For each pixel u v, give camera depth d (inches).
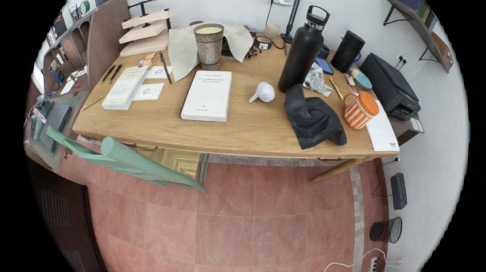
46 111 10.07
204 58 15.82
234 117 14.69
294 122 14.80
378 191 41.25
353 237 32.41
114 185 33.00
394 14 13.32
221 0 20.66
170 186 36.91
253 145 13.42
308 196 39.72
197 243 30.10
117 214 28.68
